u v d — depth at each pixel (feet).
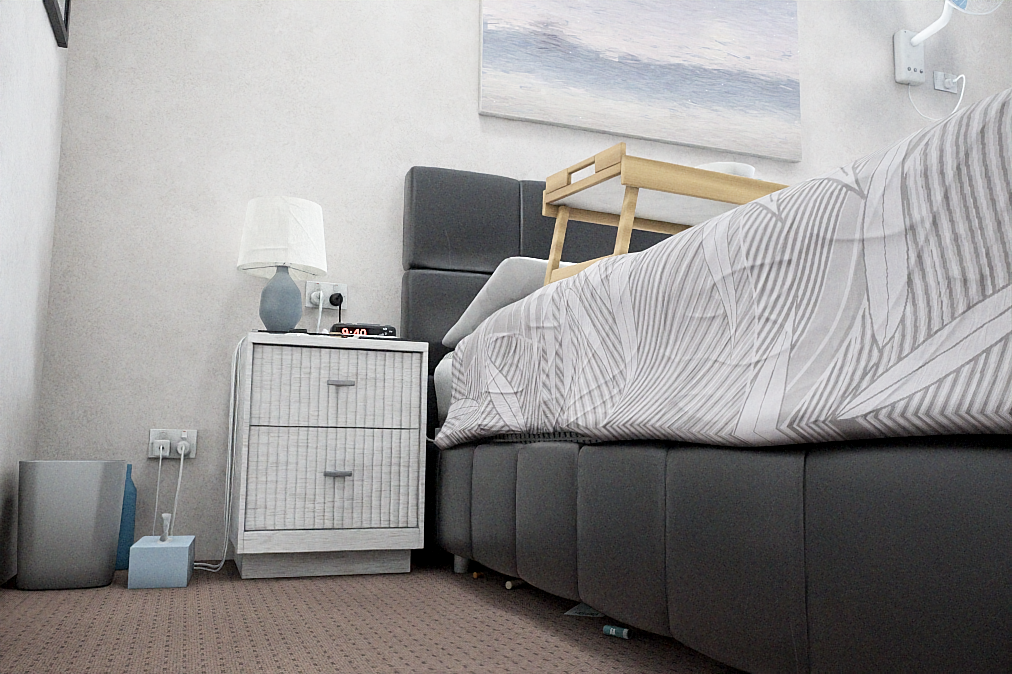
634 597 3.627
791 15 9.998
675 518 3.356
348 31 8.201
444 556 7.686
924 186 2.368
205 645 4.135
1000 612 2.007
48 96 6.530
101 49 7.401
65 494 5.711
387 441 6.573
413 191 7.859
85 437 7.020
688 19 9.476
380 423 6.570
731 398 2.971
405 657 3.946
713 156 9.523
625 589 3.697
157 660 3.835
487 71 8.543
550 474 4.523
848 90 10.324
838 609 2.498
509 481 5.109
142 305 7.285
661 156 9.284
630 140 9.169
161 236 7.401
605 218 6.070
